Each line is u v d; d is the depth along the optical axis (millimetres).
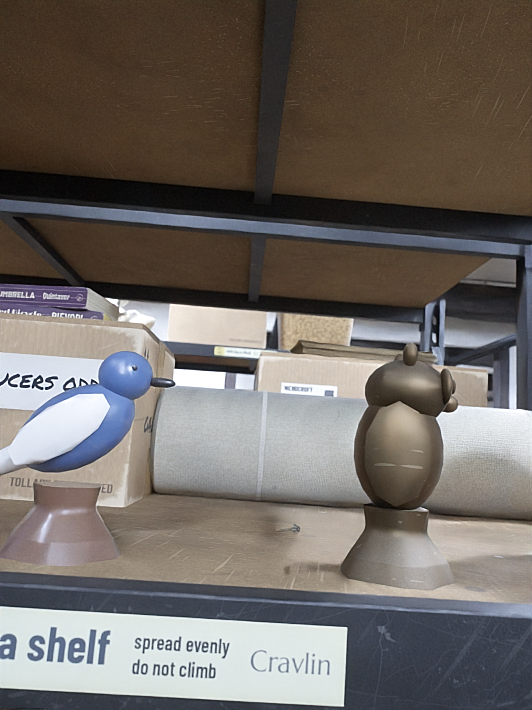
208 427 699
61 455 344
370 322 5514
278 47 552
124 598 273
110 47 599
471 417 732
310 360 996
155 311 5425
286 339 2607
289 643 273
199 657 270
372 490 352
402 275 1299
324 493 710
